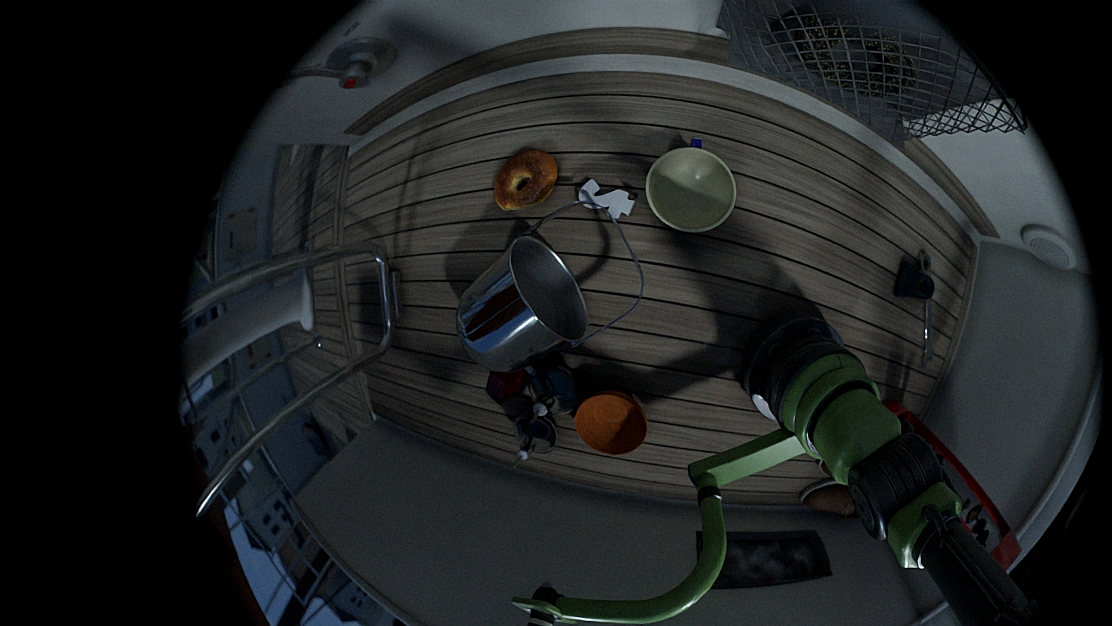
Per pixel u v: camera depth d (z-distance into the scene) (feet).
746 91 0.721
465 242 1.154
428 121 0.776
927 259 0.877
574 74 0.730
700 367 1.375
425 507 1.379
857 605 1.002
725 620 1.092
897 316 1.104
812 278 1.109
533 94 0.780
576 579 1.268
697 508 1.896
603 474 1.777
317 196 0.828
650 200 0.869
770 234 1.050
